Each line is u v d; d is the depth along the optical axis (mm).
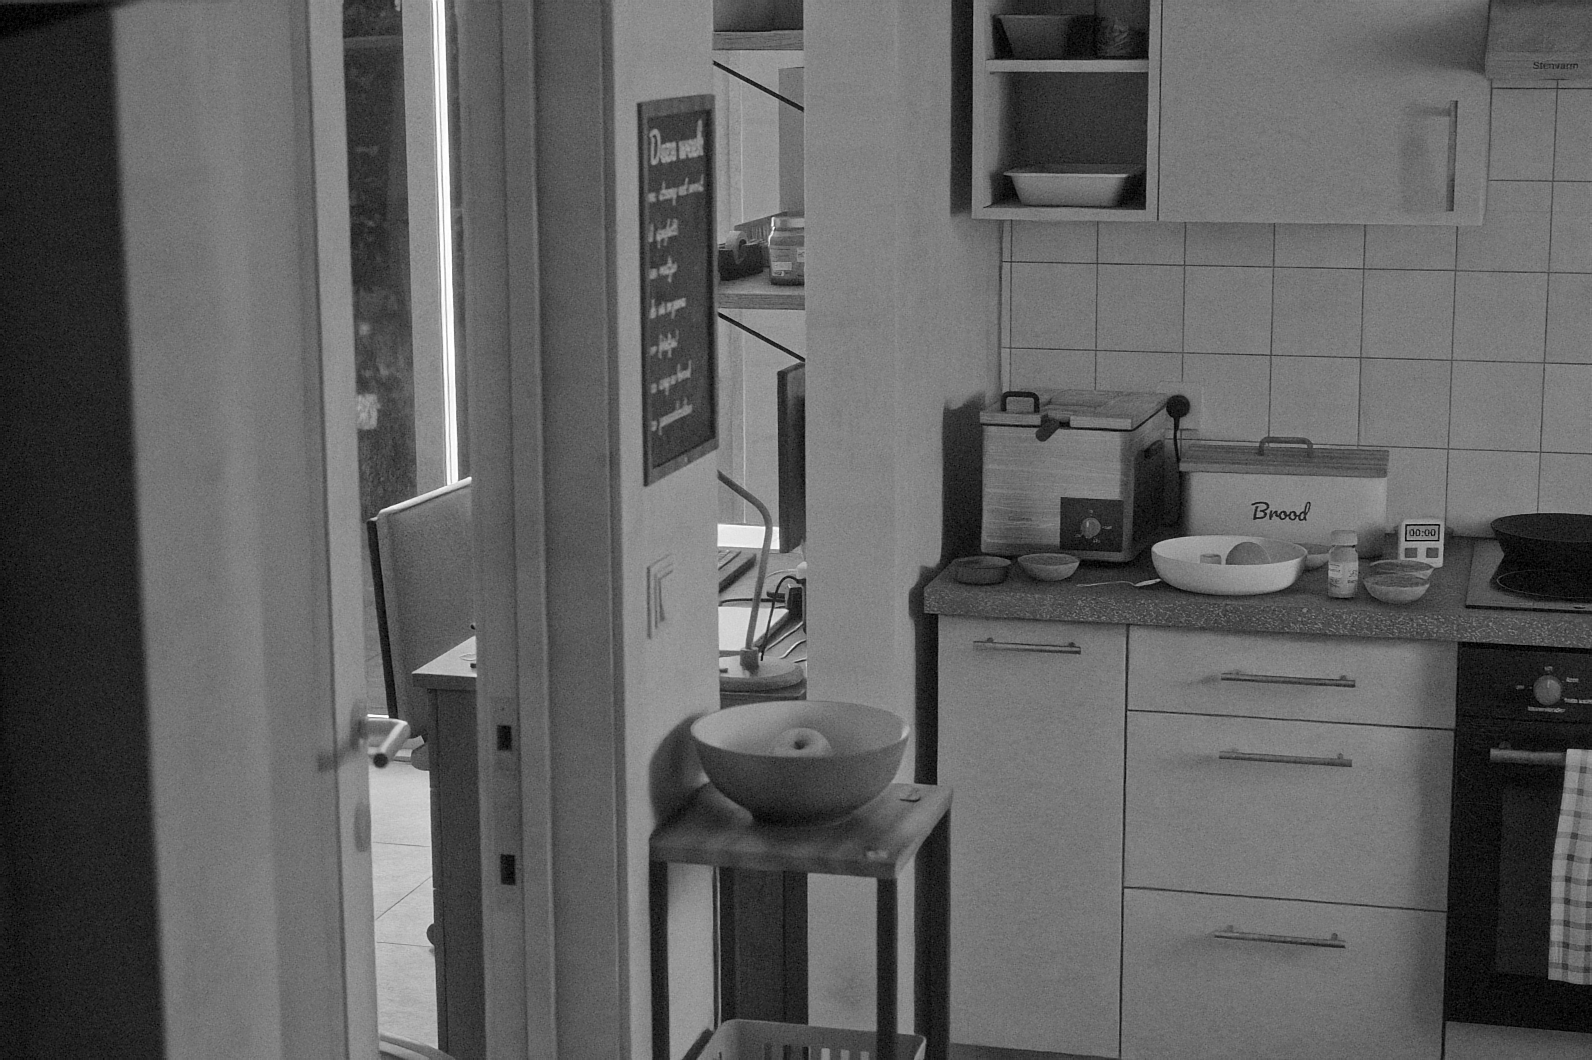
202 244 1794
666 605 3085
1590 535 4584
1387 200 4315
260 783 2108
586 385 2895
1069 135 4735
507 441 2929
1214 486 4561
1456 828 4176
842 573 4270
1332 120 4314
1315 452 4664
